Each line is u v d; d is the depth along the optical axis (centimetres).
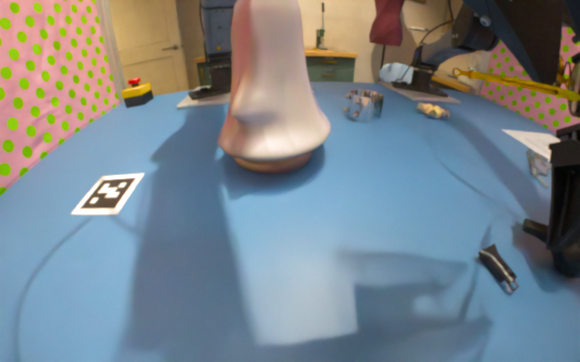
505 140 33.3
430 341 9.3
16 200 19.0
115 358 8.2
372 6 178.2
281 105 19.5
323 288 13.1
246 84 17.7
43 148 30.0
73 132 39.0
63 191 21.2
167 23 154.4
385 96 54.1
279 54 17.8
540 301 9.0
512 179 22.1
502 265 11.4
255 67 17.7
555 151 10.6
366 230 17.1
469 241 15.0
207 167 25.3
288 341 10.3
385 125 36.1
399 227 17.1
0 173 19.8
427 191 20.9
